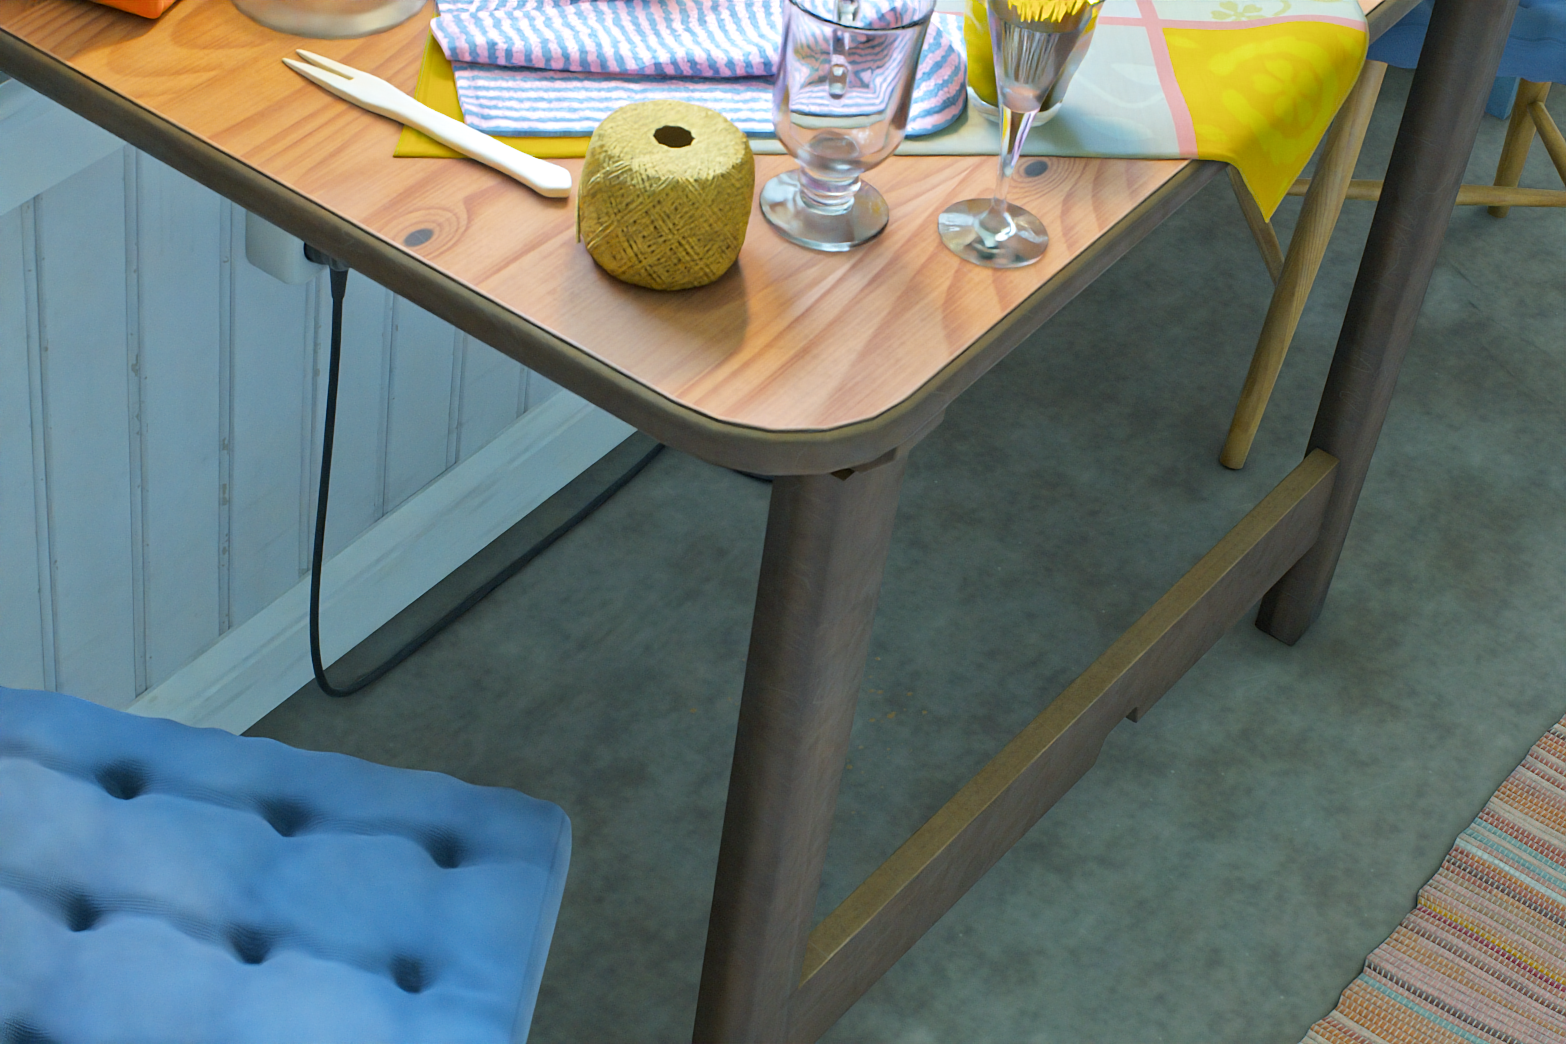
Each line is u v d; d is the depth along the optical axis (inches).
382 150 63.40
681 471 103.15
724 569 99.67
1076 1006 87.37
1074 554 102.54
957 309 61.77
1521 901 92.54
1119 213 65.18
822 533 62.78
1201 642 91.69
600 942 86.88
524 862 62.59
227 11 66.71
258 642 89.73
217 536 85.98
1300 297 103.62
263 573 89.07
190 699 87.99
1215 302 114.72
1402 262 90.00
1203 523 104.68
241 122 63.53
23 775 61.66
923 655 97.79
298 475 88.16
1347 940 90.68
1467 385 112.86
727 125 60.65
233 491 85.64
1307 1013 88.27
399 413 91.48
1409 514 106.56
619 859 89.40
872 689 96.29
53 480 77.95
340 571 92.21
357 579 93.06
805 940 73.69
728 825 69.64
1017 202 64.98
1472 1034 88.16
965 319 61.55
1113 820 93.26
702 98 66.10
